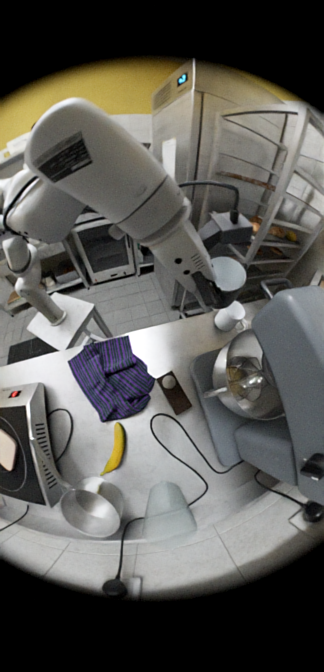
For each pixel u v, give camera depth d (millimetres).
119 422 353
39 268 502
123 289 1798
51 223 104
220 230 130
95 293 1791
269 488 155
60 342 626
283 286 737
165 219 102
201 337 479
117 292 1775
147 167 65
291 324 120
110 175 63
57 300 766
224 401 253
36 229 99
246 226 117
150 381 406
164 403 379
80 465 280
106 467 266
